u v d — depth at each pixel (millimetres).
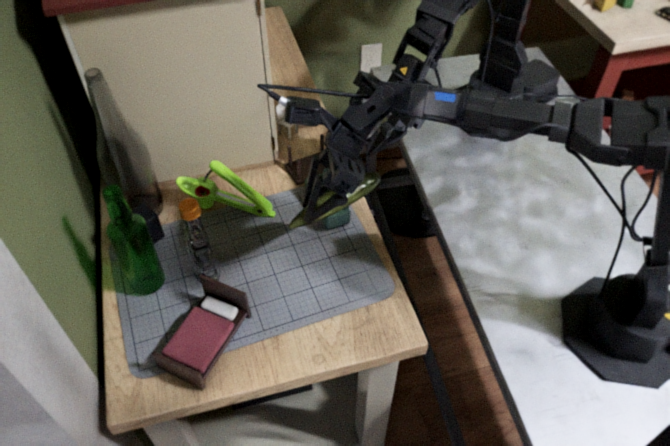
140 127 1032
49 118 945
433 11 941
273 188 1145
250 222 1084
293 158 1201
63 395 728
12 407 635
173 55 947
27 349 644
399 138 1005
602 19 1408
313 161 863
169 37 922
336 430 1311
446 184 1209
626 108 715
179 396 862
